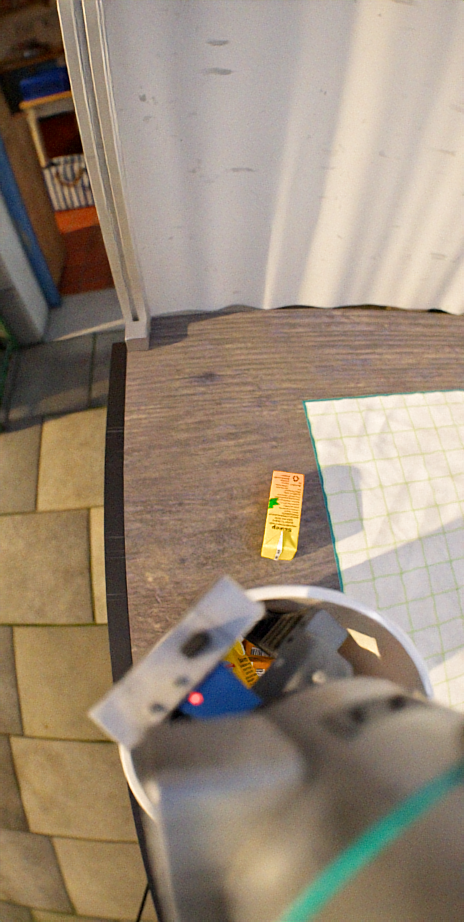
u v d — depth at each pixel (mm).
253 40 255
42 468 1300
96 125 306
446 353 663
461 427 591
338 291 655
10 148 1008
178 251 549
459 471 555
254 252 566
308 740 80
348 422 583
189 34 243
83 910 581
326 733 80
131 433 561
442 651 436
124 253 482
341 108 344
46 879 629
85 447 1344
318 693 105
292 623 224
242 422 576
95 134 316
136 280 532
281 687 157
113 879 671
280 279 618
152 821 54
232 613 153
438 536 509
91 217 2013
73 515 1234
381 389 615
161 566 481
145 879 685
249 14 223
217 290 632
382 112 339
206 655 144
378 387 616
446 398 615
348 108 342
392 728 72
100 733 930
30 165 1221
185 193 454
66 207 2051
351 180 444
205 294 637
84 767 870
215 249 549
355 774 60
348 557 494
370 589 476
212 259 567
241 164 420
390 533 510
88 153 331
